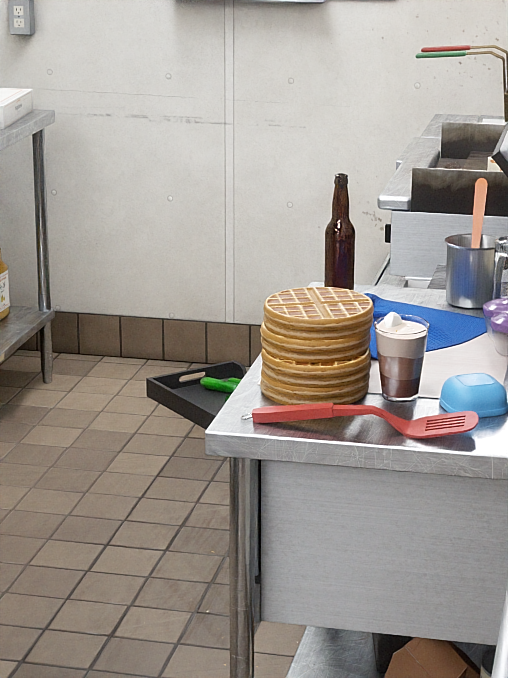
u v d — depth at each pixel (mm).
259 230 5500
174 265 5602
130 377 5542
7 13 5470
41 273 5356
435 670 3026
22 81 5528
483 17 5139
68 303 5728
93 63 5456
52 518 4435
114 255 5639
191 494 4592
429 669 3038
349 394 2640
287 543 2649
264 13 5284
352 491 2598
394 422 2527
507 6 5114
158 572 4121
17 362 5688
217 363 5664
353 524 2615
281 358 2629
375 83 5273
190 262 5586
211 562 4177
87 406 5268
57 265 5695
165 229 5571
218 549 4253
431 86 5237
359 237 5433
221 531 4359
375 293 3255
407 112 5278
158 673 3640
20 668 3660
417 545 2601
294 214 5458
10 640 3782
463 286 3146
